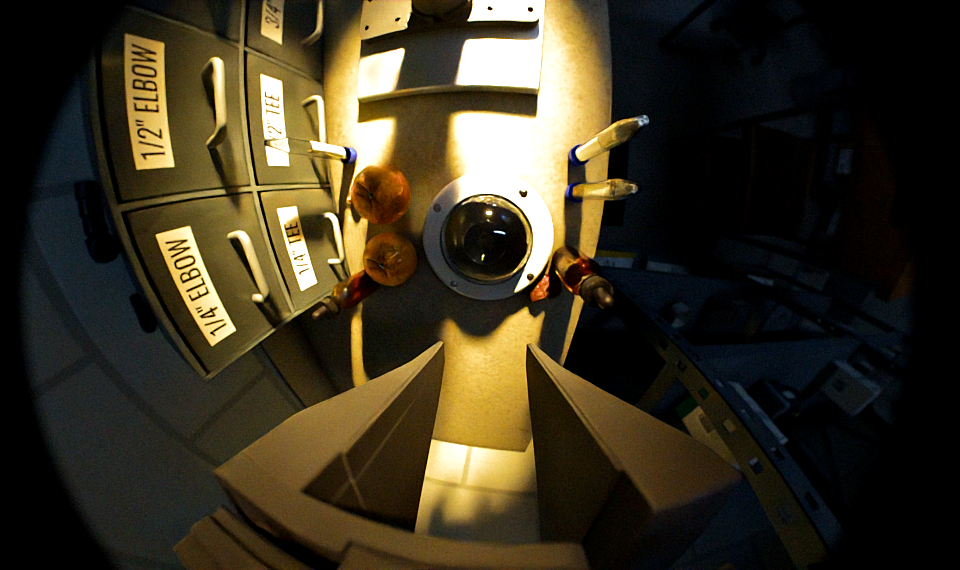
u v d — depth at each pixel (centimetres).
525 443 45.0
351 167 21.8
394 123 18.7
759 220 37.3
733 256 79.6
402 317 31.4
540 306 26.3
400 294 29.4
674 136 64.1
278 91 11.7
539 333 28.3
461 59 13.6
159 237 6.1
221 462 17.9
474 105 16.8
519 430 42.0
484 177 18.8
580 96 14.4
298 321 38.5
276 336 32.7
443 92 16.5
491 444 47.7
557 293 24.0
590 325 63.2
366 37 12.2
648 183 79.3
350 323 34.7
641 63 51.5
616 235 95.8
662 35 39.9
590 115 15.1
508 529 30.5
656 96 57.5
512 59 13.0
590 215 19.9
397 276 22.2
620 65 55.3
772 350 15.8
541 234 20.4
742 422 9.7
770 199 32.4
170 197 6.4
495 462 46.2
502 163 19.3
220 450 18.5
